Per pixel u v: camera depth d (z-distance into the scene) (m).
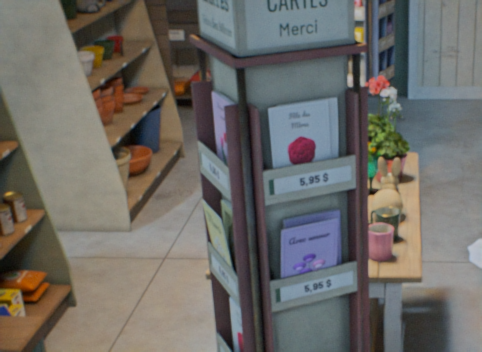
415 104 7.015
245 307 1.759
